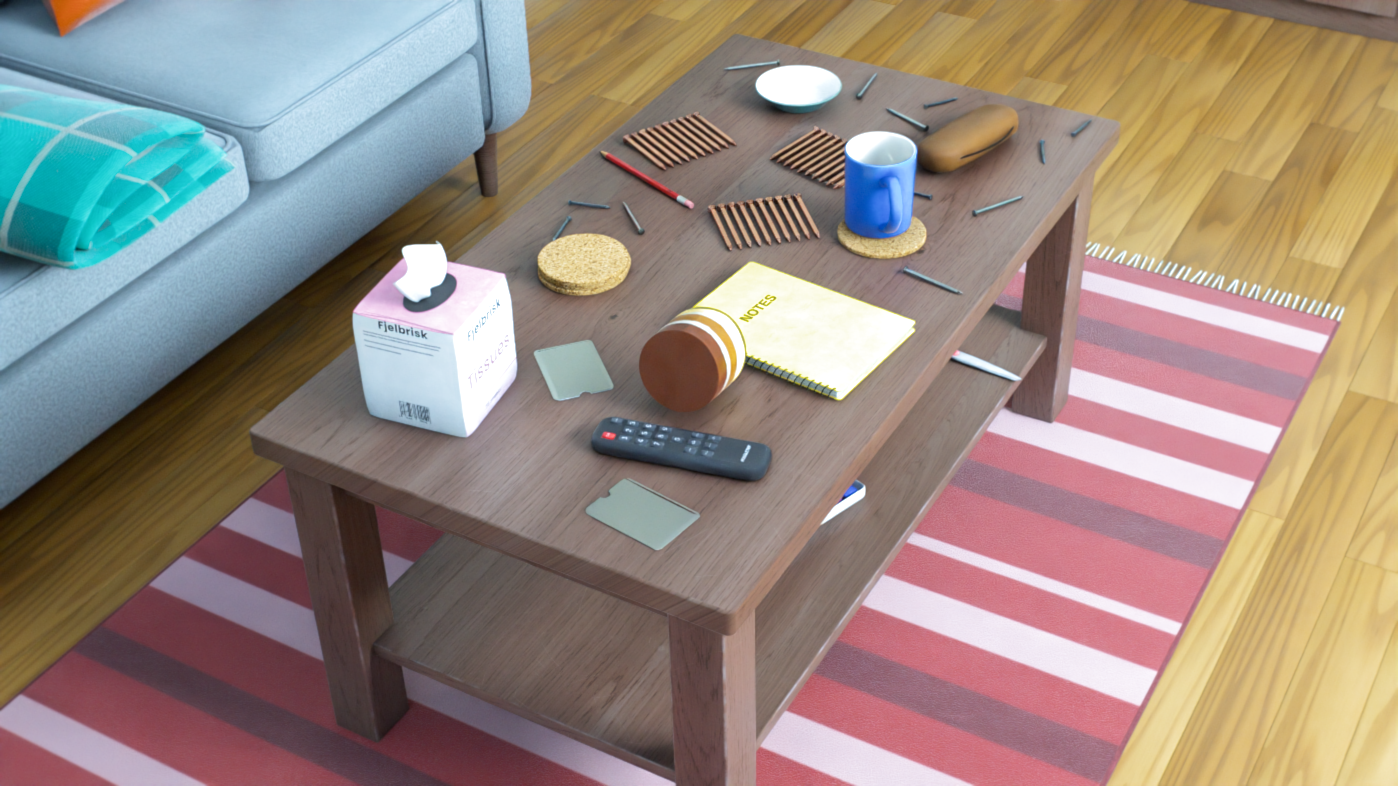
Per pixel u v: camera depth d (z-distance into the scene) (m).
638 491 1.718
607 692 1.911
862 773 1.997
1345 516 2.327
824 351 1.874
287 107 2.406
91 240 2.050
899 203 1.984
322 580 1.923
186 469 2.459
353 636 1.951
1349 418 2.489
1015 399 2.490
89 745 2.056
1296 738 2.031
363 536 1.902
